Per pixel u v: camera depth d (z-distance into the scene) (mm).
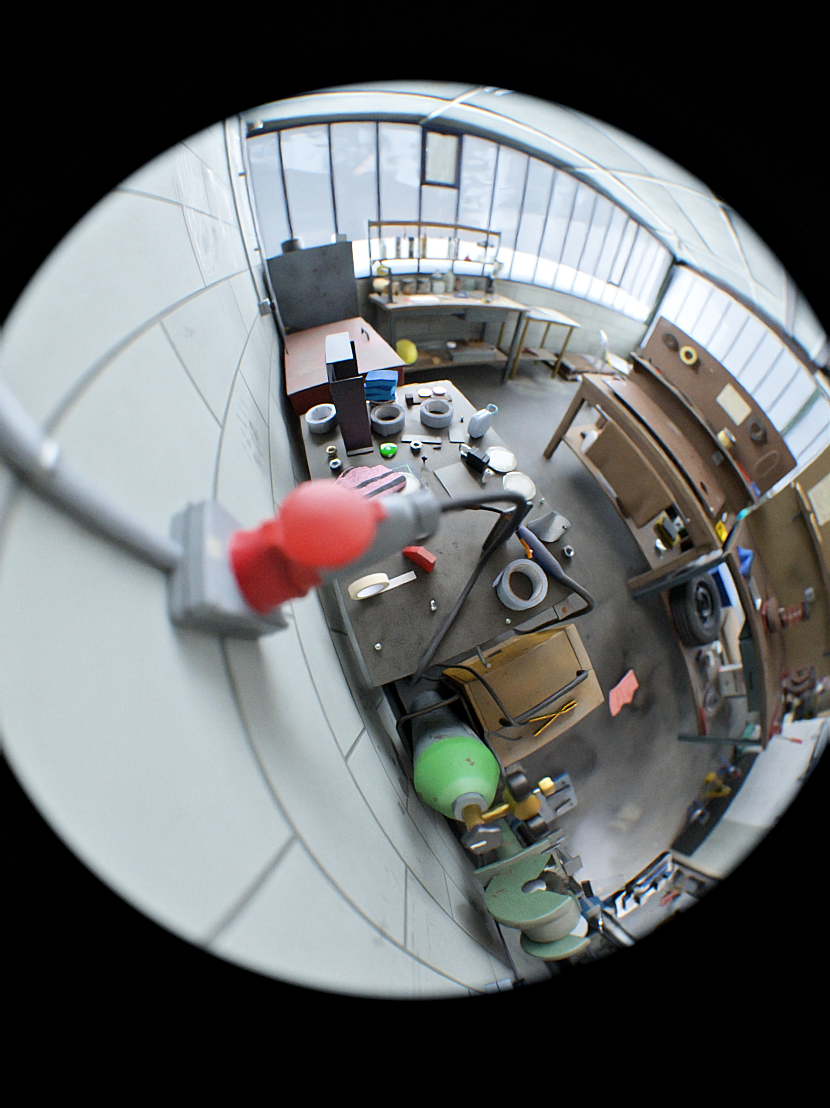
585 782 869
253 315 551
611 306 1906
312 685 334
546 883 133
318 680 366
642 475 1013
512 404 2161
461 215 939
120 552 94
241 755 125
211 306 243
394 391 764
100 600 69
